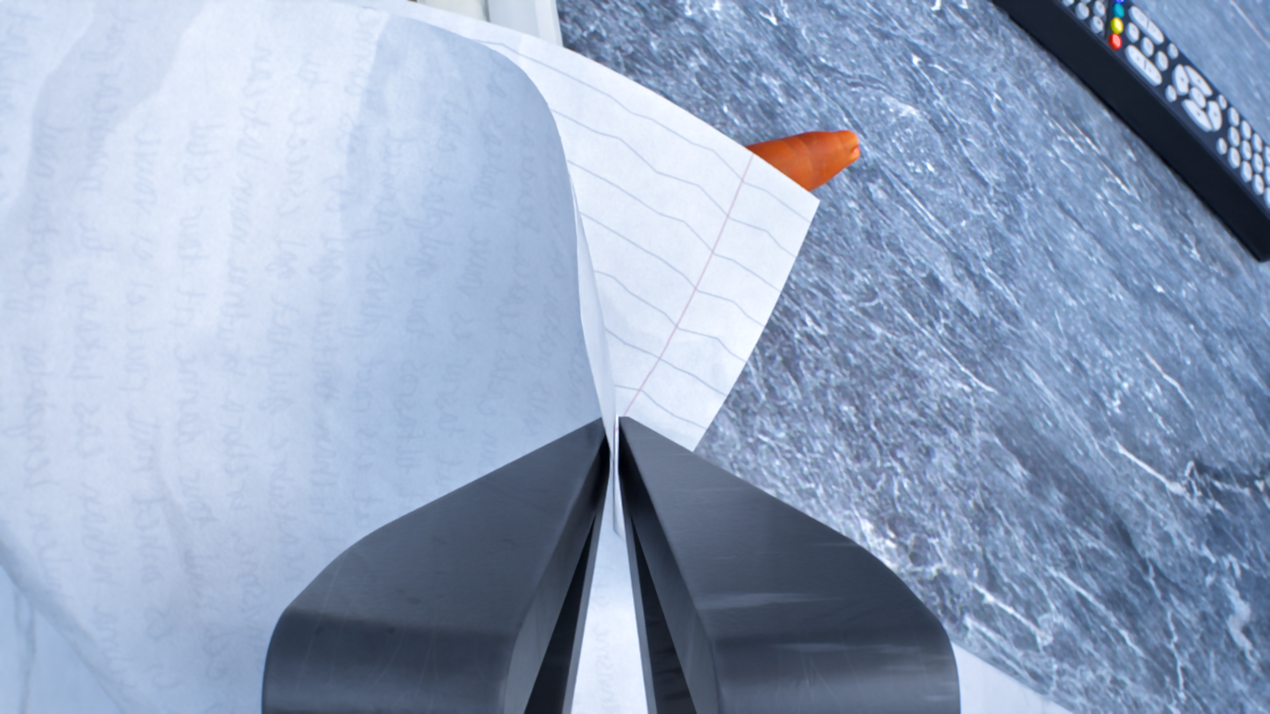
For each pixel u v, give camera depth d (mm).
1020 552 251
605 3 250
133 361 133
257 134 146
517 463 117
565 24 242
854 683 70
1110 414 285
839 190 263
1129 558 270
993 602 242
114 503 128
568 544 102
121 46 131
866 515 233
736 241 193
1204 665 273
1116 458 280
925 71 297
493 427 178
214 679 131
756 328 199
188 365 140
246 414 147
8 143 120
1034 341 279
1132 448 285
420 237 160
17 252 121
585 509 116
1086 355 288
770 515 100
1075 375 283
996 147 300
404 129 152
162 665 127
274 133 148
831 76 277
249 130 145
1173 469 292
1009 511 254
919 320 261
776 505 103
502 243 159
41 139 123
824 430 236
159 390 136
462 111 149
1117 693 253
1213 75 399
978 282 276
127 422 131
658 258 184
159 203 137
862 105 278
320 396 157
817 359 242
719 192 191
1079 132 326
